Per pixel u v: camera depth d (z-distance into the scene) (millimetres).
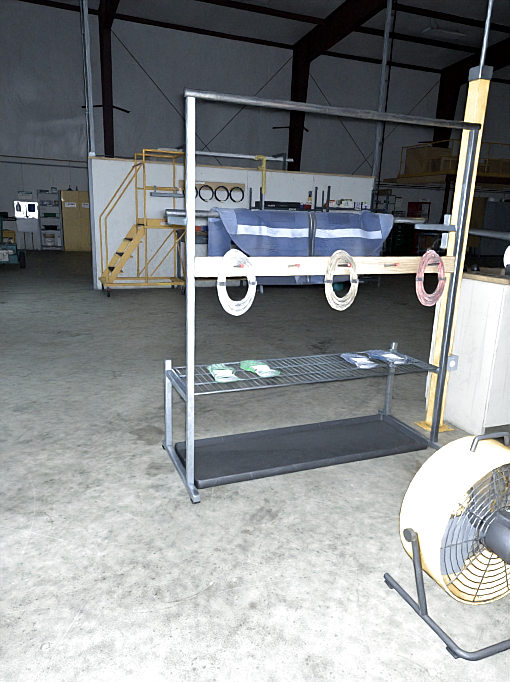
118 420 3042
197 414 3169
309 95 17464
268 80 16844
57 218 14266
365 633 1557
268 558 1872
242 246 2373
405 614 1637
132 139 15693
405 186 18820
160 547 1913
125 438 2806
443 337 2665
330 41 14874
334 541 1982
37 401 3299
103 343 4765
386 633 1560
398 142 19231
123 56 15083
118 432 2879
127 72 15207
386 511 2196
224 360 4347
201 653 1467
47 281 8571
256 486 2357
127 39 15016
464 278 2983
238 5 14071
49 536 1960
